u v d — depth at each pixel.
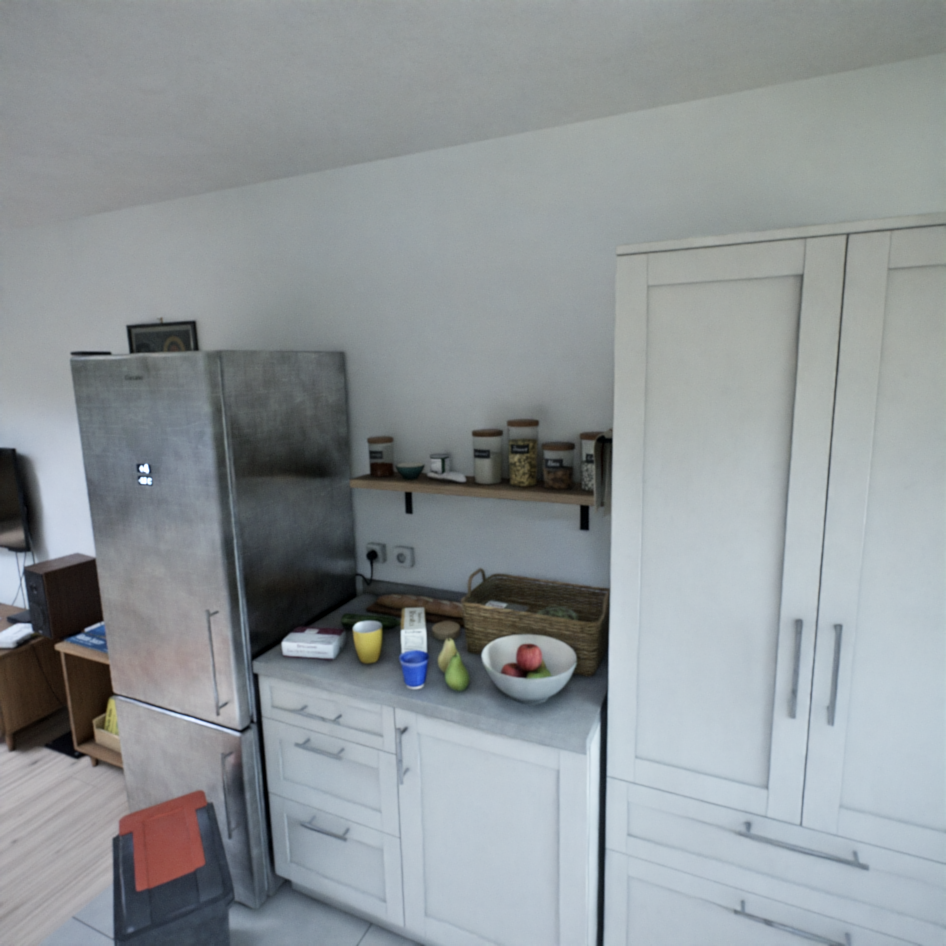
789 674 1.358
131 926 1.479
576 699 1.617
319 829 1.840
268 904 2.048
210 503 1.759
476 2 1.198
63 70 1.427
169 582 1.891
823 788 1.368
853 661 1.307
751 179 1.648
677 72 1.509
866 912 1.373
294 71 1.458
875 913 1.365
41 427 3.143
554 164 1.858
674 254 1.316
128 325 2.721
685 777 1.499
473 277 2.026
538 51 1.391
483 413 2.092
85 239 2.777
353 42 1.334
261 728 1.952
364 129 1.824
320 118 1.736
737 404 1.320
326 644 1.858
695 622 1.434
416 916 1.788
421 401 2.185
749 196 1.657
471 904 1.704
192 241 2.512
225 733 1.898
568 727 1.493
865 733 1.320
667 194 1.741
